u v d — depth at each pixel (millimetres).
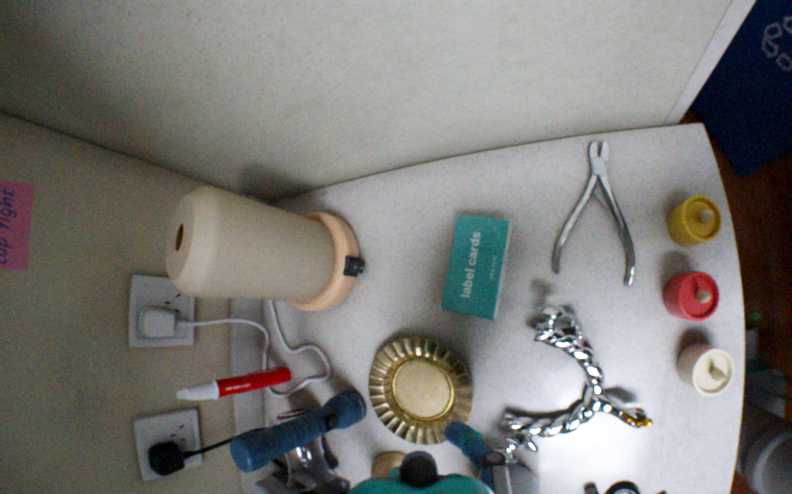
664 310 165
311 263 263
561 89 170
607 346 183
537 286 222
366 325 297
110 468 163
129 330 221
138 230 249
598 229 204
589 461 166
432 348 243
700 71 116
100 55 107
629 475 145
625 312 181
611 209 200
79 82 121
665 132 180
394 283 290
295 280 252
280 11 115
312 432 211
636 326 175
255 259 208
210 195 188
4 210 121
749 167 538
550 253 222
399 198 306
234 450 160
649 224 182
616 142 204
